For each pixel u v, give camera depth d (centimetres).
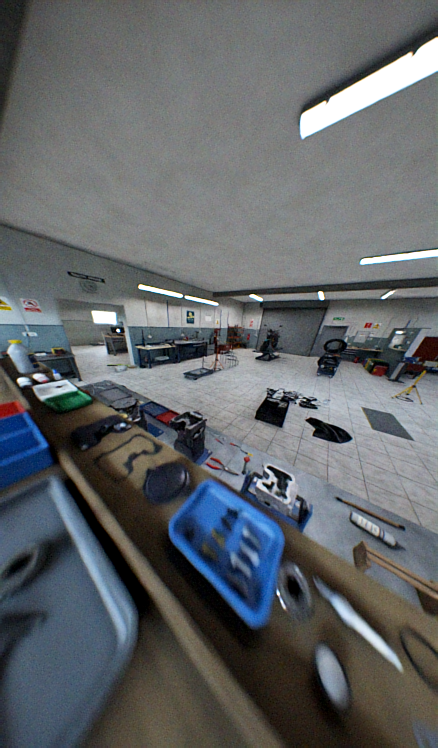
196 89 87.7
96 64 80.9
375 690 14.7
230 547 23.3
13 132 113.6
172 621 16.2
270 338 622.4
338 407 290.6
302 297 659.6
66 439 42.3
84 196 170.4
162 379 380.9
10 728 12.5
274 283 470.6
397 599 19.8
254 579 20.5
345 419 252.5
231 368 509.4
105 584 19.3
